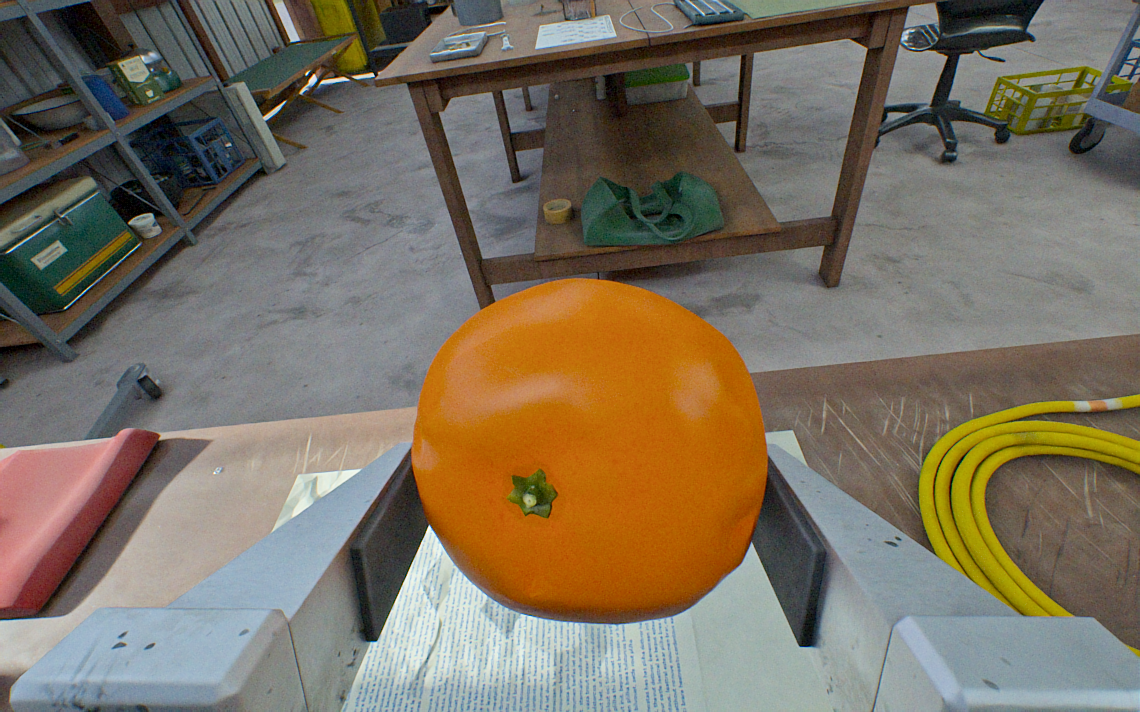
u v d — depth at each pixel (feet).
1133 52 9.861
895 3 3.924
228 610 0.200
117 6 10.473
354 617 0.269
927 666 0.180
